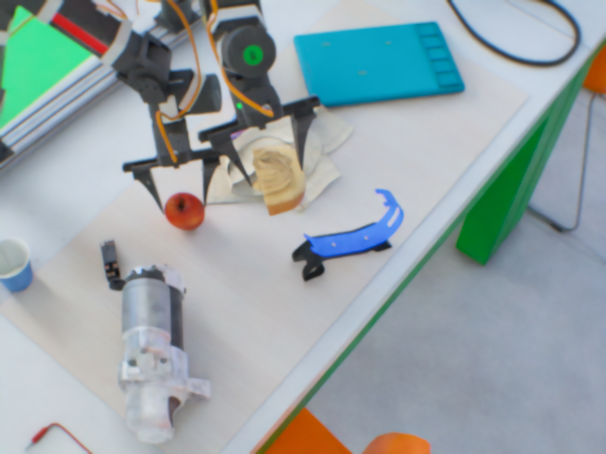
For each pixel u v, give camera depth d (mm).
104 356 1277
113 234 1379
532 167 1902
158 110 1260
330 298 1328
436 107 1517
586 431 2032
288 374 1269
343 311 1320
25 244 1292
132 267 1350
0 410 1235
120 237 1377
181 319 1244
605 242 2294
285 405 1246
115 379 1260
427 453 1167
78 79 1504
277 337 1296
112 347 1284
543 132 1736
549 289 2219
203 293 1330
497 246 2217
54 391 1251
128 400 1168
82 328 1299
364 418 2045
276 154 1159
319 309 1319
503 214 2017
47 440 1215
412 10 1642
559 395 2077
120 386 1165
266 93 1013
